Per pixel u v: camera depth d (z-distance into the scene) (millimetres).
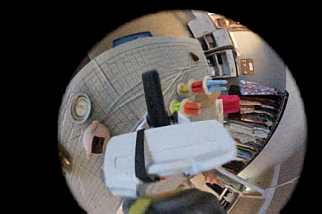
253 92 1022
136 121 250
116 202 232
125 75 161
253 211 1433
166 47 192
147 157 78
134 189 63
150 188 401
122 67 139
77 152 93
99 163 171
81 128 103
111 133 194
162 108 108
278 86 610
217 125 107
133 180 59
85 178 111
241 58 918
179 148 87
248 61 842
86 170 122
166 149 84
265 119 1299
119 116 200
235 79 1528
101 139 138
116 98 173
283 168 1136
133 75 179
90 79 77
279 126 1146
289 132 816
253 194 2372
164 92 287
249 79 1211
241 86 1239
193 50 278
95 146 125
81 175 96
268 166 2261
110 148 77
